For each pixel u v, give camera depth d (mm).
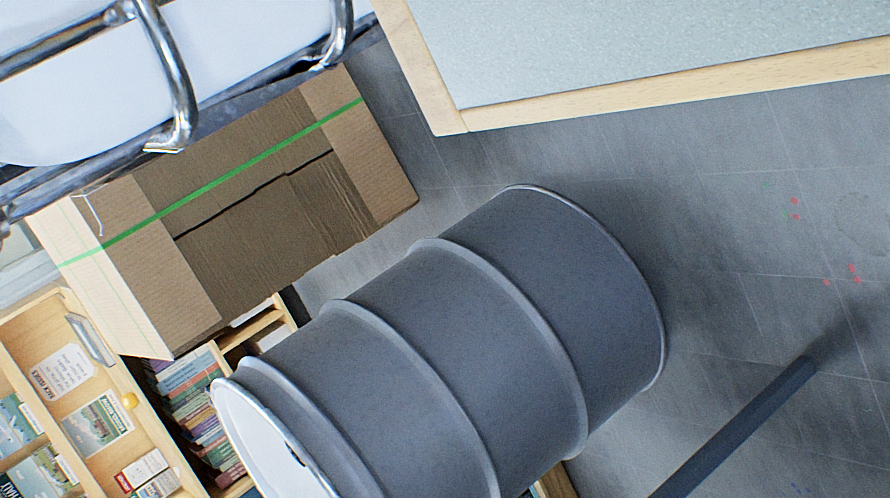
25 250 8677
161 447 4186
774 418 2165
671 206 2044
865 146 1595
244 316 4157
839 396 1966
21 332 4037
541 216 2284
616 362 2231
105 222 2476
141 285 2510
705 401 2333
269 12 1081
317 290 4021
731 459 2382
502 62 624
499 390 2066
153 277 2523
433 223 2909
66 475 4102
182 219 2570
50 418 4027
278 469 2253
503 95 643
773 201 1816
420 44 686
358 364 2023
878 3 405
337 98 2784
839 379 1939
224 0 1040
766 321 2012
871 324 1795
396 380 2007
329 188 2766
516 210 2320
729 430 1868
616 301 2218
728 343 2146
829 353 1921
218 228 2615
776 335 2011
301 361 2050
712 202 1943
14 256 8633
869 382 1880
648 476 2743
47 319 4086
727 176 1872
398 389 1998
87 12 962
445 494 2008
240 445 2392
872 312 1778
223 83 1115
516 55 609
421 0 655
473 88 665
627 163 2078
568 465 3100
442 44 665
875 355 1830
